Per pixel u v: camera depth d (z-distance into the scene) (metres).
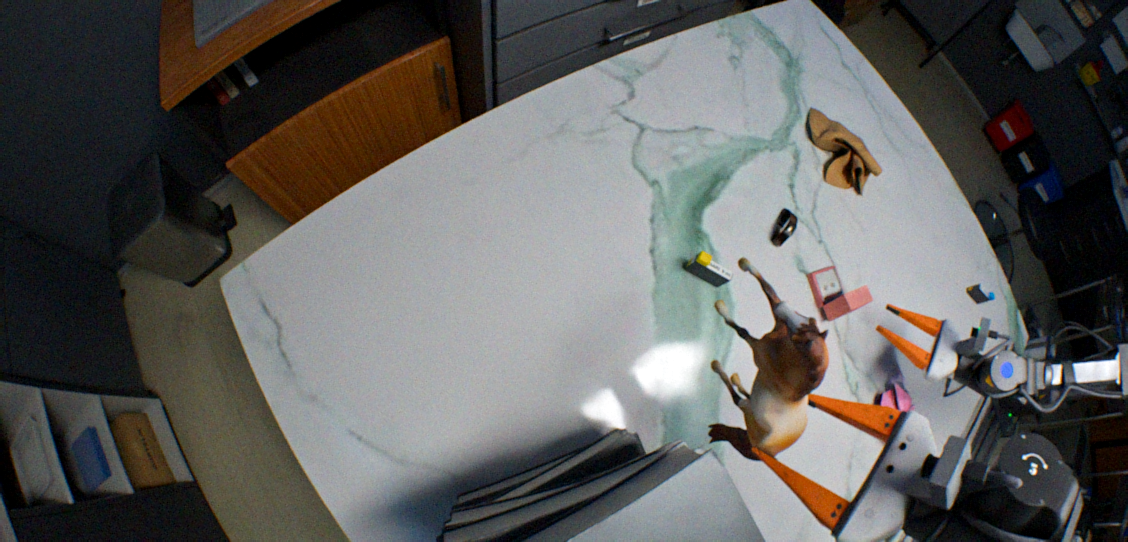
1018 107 1.725
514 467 0.507
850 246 0.678
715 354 0.586
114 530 0.440
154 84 0.706
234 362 1.079
